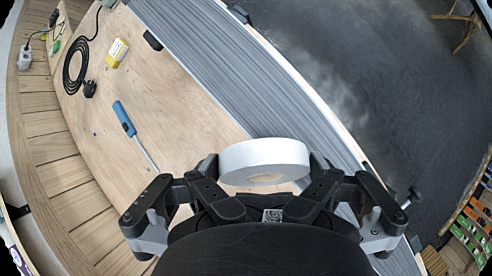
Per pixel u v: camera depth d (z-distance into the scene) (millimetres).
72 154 467
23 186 219
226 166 143
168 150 438
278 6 1182
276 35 1215
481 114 926
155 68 419
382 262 226
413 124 1134
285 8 1177
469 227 799
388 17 1055
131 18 413
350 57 1159
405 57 1079
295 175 168
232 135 411
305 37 1188
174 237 69
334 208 111
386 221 68
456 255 799
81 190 426
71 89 479
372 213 77
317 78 1214
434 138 1106
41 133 368
